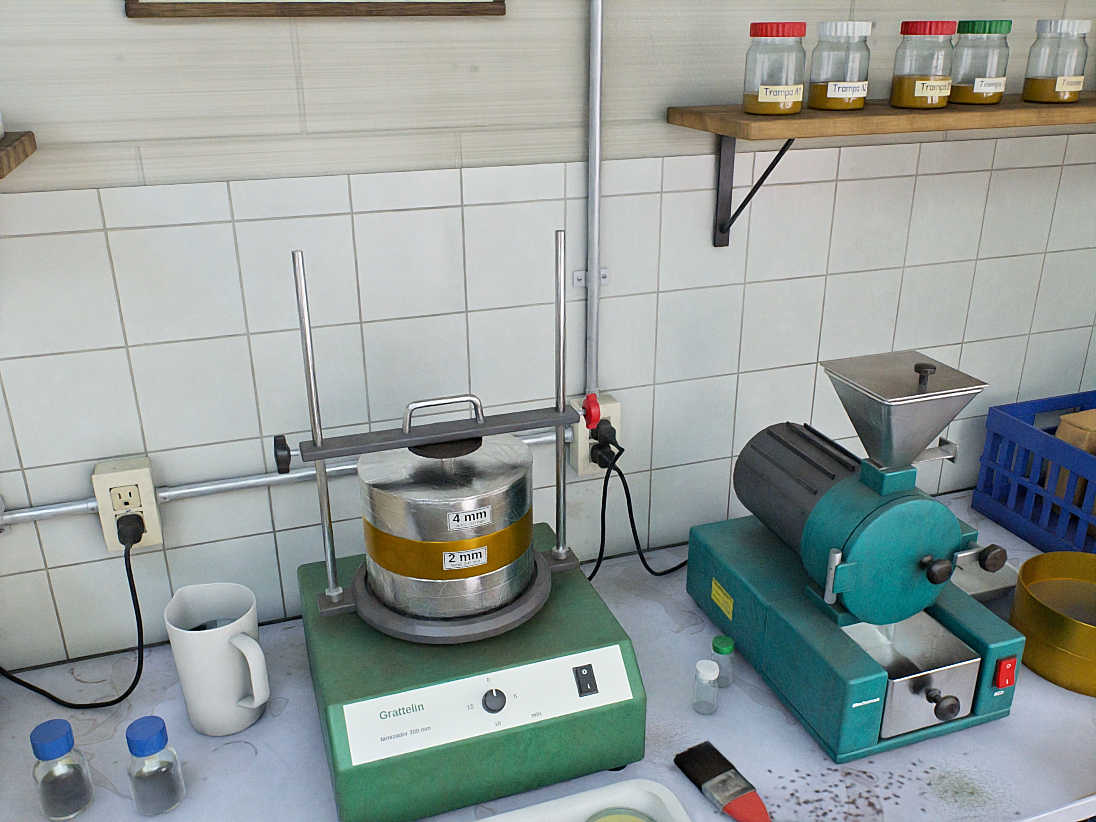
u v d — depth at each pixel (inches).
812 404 64.23
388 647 43.86
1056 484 61.72
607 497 61.43
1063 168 64.05
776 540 54.93
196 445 51.33
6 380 47.02
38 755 41.59
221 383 50.57
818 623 47.06
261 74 46.07
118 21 43.34
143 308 47.92
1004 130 61.63
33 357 47.05
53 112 43.78
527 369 56.23
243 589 48.30
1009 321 67.38
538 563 47.71
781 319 60.91
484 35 48.84
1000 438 67.28
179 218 46.97
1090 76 62.34
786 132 45.89
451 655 43.28
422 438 43.15
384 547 42.95
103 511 49.19
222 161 46.90
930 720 45.90
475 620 43.23
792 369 62.62
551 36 49.97
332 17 46.20
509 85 50.17
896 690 44.27
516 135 51.25
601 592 59.29
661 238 56.04
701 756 45.24
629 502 55.18
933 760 45.74
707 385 60.86
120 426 49.64
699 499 63.96
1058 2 59.49
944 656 48.07
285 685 51.19
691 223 56.34
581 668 43.07
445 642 42.78
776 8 53.52
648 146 53.96
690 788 44.17
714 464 63.32
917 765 45.44
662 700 49.88
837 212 59.41
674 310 58.08
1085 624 48.70
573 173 52.82
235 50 45.33
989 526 66.64
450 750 40.75
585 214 53.93
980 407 69.46
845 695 43.25
